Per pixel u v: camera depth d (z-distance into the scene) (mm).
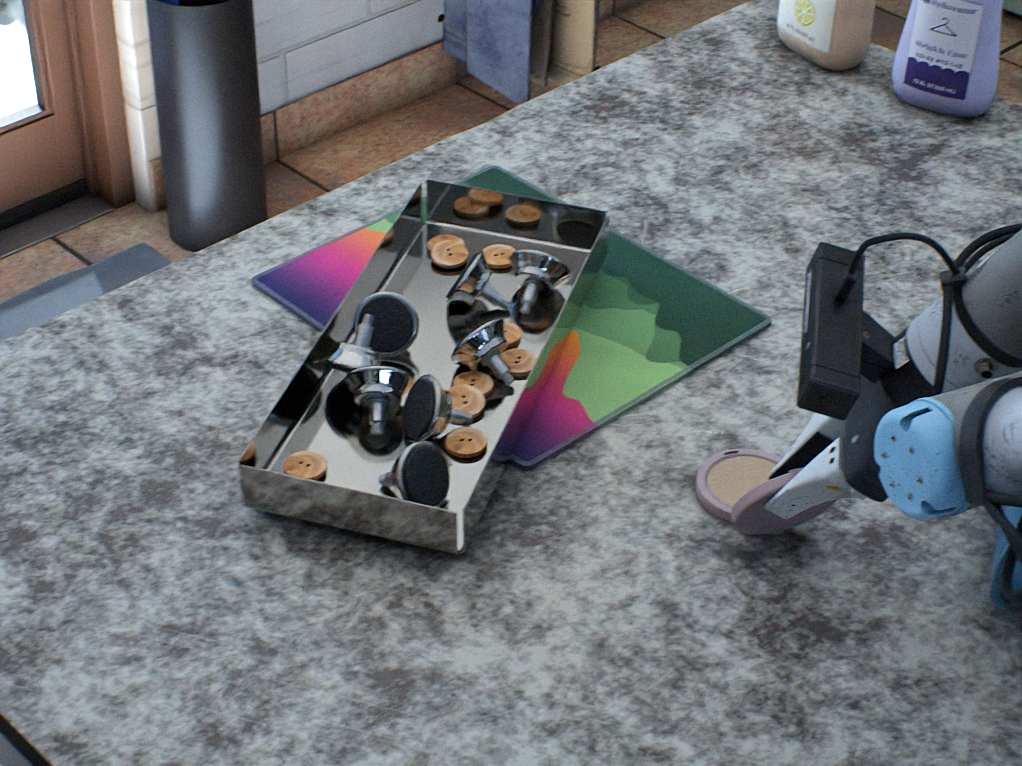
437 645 1197
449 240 1530
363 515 1255
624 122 1740
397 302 1410
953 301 1098
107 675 1170
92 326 1467
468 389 1377
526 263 1462
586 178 1659
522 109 1756
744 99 1780
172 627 1205
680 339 1461
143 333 1461
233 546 1267
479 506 1270
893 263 1559
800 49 1837
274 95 3378
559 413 1384
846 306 1129
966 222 1613
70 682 1165
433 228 1562
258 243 1566
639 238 1582
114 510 1294
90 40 3111
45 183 3249
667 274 1533
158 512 1294
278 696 1159
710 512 1304
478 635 1204
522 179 1648
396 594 1233
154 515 1291
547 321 1461
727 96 1784
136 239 3223
